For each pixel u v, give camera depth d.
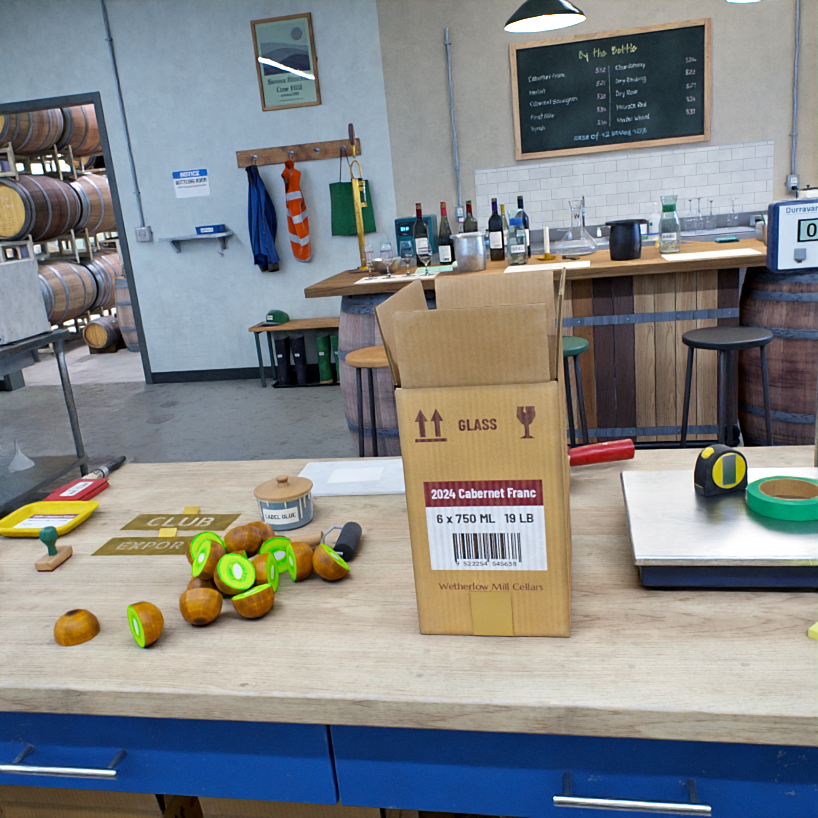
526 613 0.959
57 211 8.476
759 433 3.594
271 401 5.799
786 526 1.063
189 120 6.099
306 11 5.728
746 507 1.131
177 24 5.921
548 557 0.934
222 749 0.968
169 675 0.962
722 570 1.014
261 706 0.915
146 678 0.961
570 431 3.425
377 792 0.942
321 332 6.367
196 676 0.955
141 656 1.009
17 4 6.102
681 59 5.355
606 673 0.885
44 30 6.118
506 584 0.954
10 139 8.034
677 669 0.880
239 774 0.973
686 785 0.863
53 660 1.020
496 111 5.674
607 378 3.645
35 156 9.062
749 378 3.558
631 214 5.685
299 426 5.100
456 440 0.916
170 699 0.936
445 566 0.963
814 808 0.842
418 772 0.923
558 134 5.624
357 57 5.749
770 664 0.874
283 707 0.909
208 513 1.455
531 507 0.921
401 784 0.932
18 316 3.784
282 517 1.335
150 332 6.644
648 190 5.621
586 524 1.259
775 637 0.921
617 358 3.612
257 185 6.024
